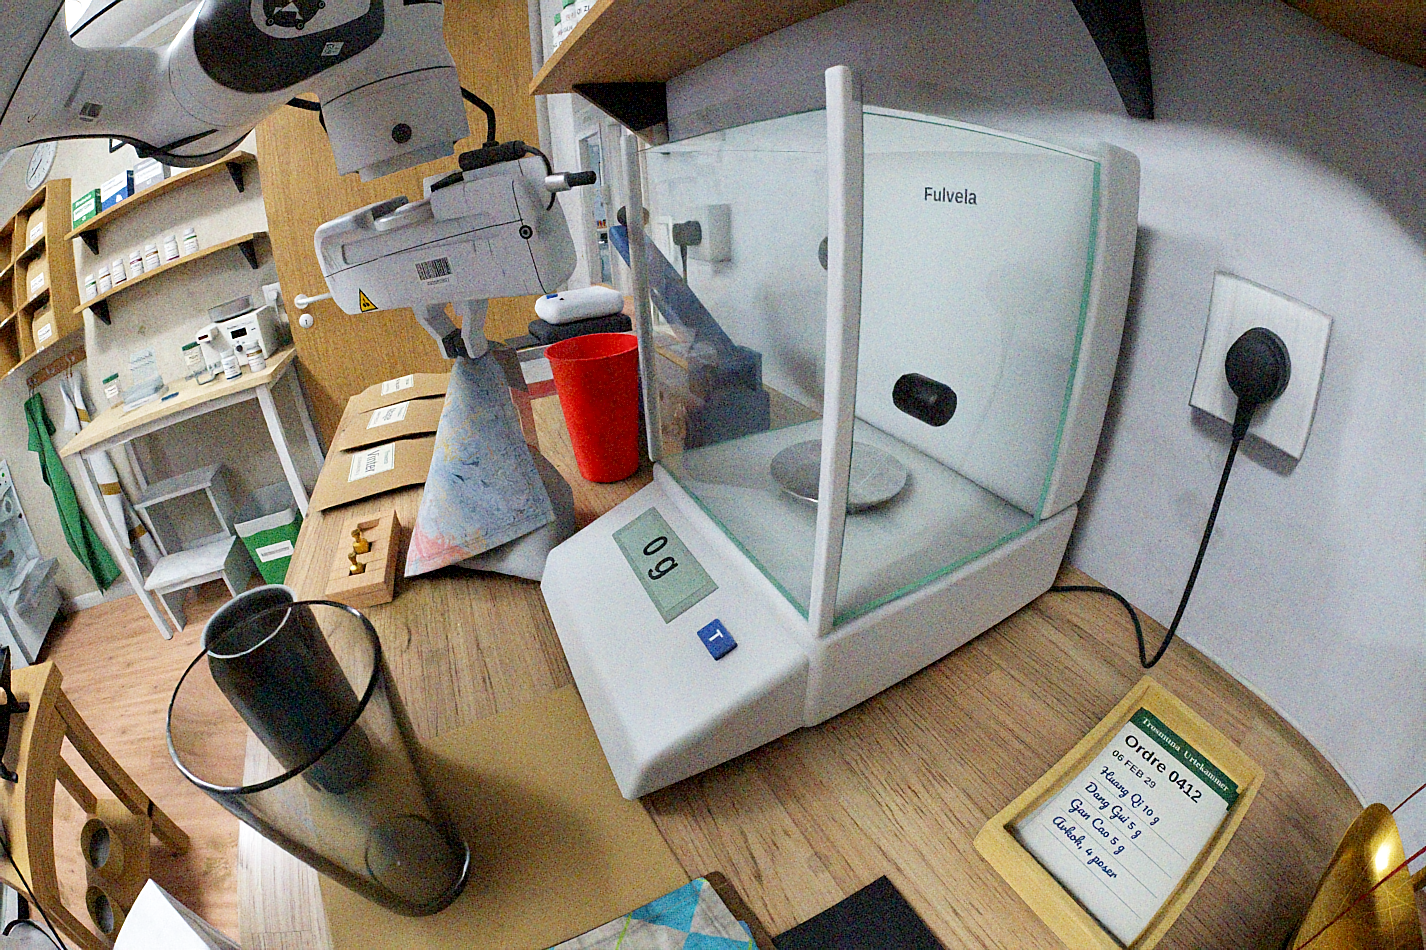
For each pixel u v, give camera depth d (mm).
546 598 390
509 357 414
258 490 1810
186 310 1523
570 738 295
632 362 508
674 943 187
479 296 325
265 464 1900
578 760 281
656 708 264
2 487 1101
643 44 569
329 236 315
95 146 992
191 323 1552
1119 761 224
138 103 162
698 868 224
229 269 1552
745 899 208
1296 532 209
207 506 1834
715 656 270
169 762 1062
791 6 438
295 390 1778
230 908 735
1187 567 295
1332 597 179
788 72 541
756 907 204
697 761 254
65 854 510
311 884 198
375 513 487
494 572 437
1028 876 179
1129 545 341
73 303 1181
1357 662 147
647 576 336
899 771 260
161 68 149
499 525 398
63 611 1540
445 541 394
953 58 353
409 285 333
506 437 398
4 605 968
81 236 1071
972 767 255
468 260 310
